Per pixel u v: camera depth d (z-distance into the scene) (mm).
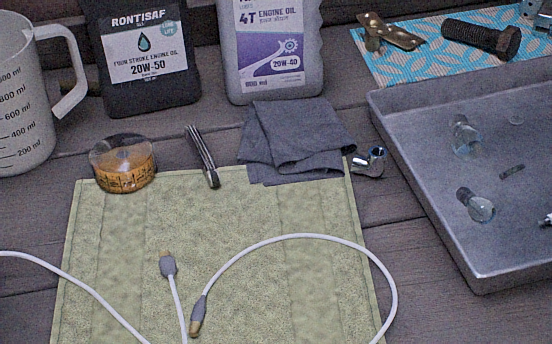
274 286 696
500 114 862
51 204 790
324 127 830
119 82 854
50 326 679
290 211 764
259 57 850
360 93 904
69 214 779
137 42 828
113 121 885
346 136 821
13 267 731
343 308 676
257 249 729
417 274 704
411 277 702
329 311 674
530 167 798
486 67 869
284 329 662
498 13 1009
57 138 867
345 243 726
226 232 747
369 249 729
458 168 801
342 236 737
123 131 871
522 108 868
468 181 787
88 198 789
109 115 893
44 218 776
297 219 755
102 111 899
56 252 742
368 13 957
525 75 886
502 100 880
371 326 661
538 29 966
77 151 850
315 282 698
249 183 795
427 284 696
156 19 817
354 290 689
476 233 735
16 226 770
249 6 807
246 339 656
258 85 875
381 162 778
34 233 762
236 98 885
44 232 762
